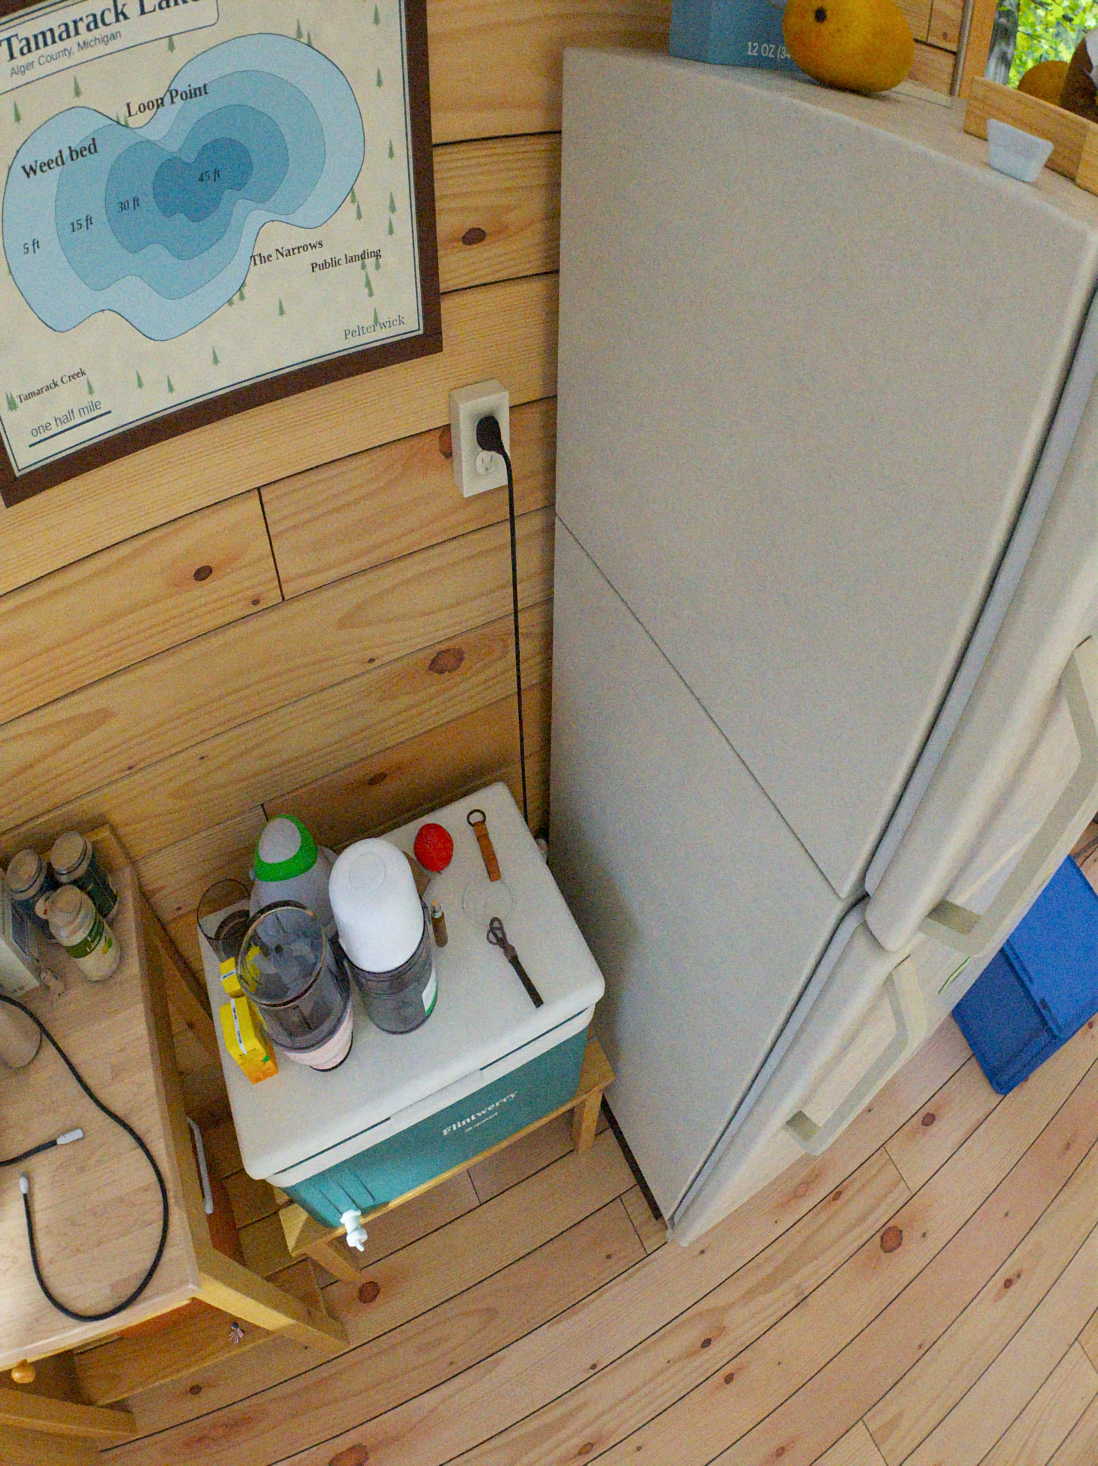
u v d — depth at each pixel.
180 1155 0.838
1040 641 0.372
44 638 0.768
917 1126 1.611
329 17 0.554
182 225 0.604
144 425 0.691
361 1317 1.370
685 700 0.794
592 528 0.885
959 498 0.401
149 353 0.658
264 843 0.866
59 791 0.892
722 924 0.851
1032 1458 1.099
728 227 0.511
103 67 0.479
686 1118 1.139
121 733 0.900
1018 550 0.380
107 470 0.707
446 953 1.027
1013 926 1.190
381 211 0.697
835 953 0.666
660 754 0.885
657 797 0.926
